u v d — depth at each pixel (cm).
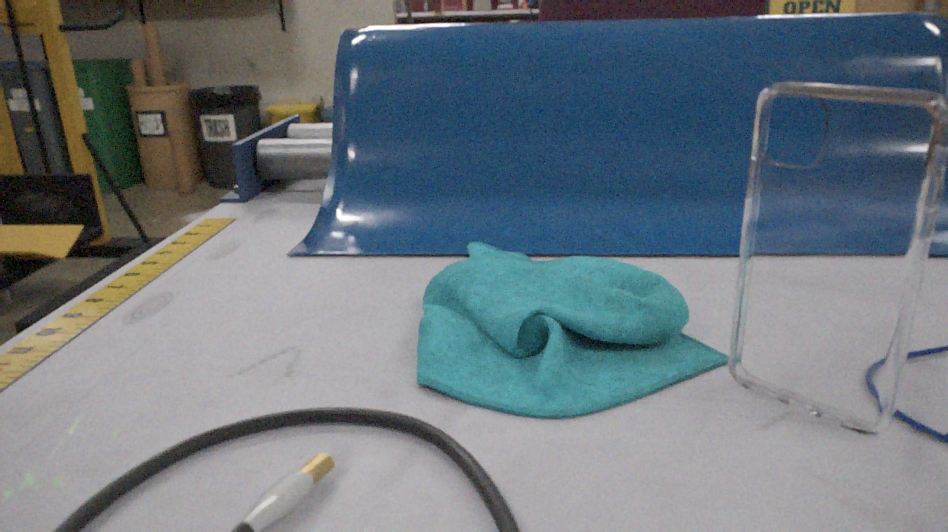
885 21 70.0
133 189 445.1
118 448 33.6
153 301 50.4
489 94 70.4
